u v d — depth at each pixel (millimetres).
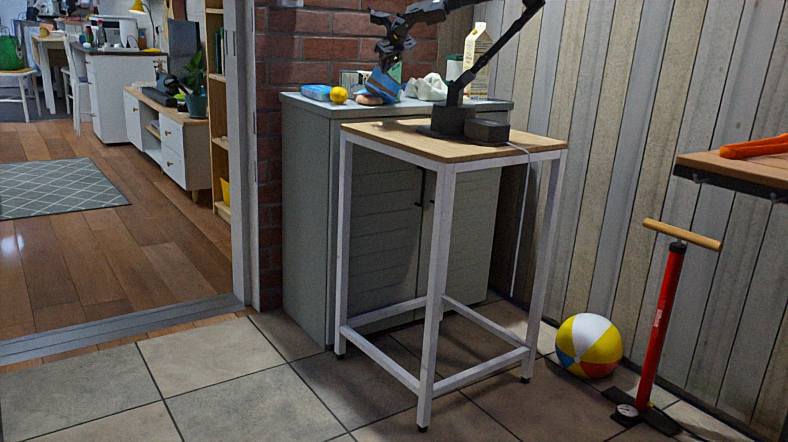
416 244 2090
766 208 1587
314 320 2058
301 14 1995
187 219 3208
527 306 2407
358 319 1975
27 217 3100
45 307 2205
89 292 2339
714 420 1778
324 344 2021
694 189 1744
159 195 3587
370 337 2128
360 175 1861
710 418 1786
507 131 1552
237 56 1994
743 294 1669
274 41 1969
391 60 1705
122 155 4481
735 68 1602
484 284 2367
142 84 4419
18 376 1792
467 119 1601
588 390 1891
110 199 3441
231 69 2050
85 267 2557
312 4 2006
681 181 1773
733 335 1709
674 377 1885
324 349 2027
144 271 2551
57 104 6505
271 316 2234
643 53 1815
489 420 1719
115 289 2376
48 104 6213
